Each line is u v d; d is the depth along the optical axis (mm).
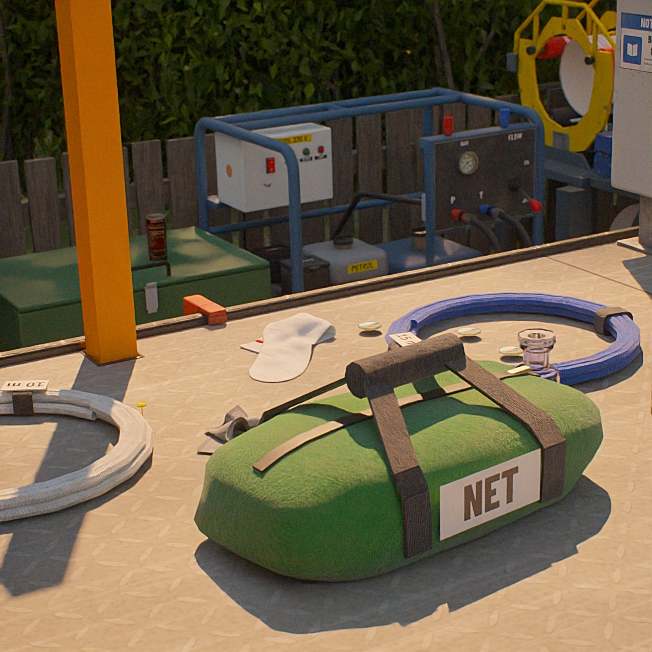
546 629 1125
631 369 1666
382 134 6346
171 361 1742
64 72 1662
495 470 1236
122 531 1310
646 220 2137
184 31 6360
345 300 1953
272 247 4236
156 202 4472
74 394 1575
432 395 1319
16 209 4245
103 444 1504
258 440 1258
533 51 4833
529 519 1308
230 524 1226
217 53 6326
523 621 1138
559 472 1292
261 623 1147
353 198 4835
